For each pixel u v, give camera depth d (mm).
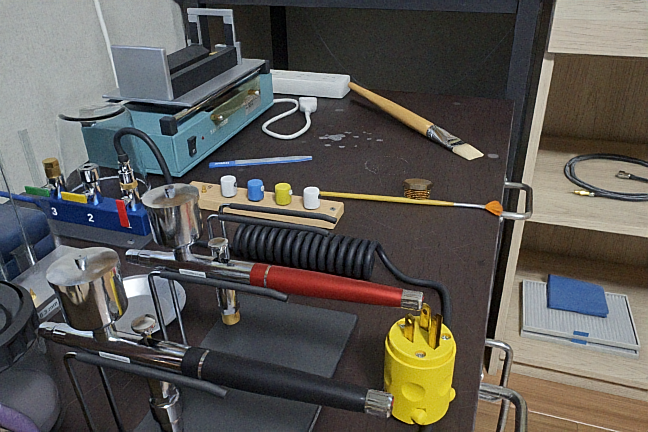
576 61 1188
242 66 738
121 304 220
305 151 669
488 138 694
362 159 645
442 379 293
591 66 1183
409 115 712
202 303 416
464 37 1321
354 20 1387
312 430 313
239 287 267
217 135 665
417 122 700
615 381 1051
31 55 730
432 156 648
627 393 1079
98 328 215
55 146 792
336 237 432
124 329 391
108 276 209
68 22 782
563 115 1249
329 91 845
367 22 1379
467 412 322
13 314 282
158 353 219
